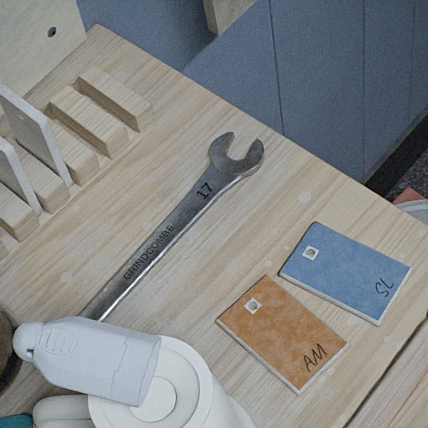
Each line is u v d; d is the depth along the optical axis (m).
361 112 1.387
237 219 0.724
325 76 1.242
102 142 0.740
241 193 0.735
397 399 0.629
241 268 0.703
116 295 0.695
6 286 0.718
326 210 0.719
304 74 1.195
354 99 1.346
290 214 0.721
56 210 0.735
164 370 0.558
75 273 0.717
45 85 0.811
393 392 0.632
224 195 0.736
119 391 0.532
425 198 1.504
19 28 0.756
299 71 1.181
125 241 0.726
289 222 0.718
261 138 0.758
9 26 0.746
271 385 0.656
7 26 0.745
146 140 0.770
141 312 0.695
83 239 0.731
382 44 1.323
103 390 0.534
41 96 0.806
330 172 0.735
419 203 1.319
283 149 0.751
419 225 0.704
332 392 0.648
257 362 0.665
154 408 0.552
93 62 0.818
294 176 0.737
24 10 0.750
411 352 0.645
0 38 0.746
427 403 0.636
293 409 0.645
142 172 0.755
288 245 0.708
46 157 0.723
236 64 1.063
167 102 0.787
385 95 1.422
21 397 0.672
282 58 1.133
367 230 0.707
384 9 1.271
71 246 0.729
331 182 0.731
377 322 0.663
